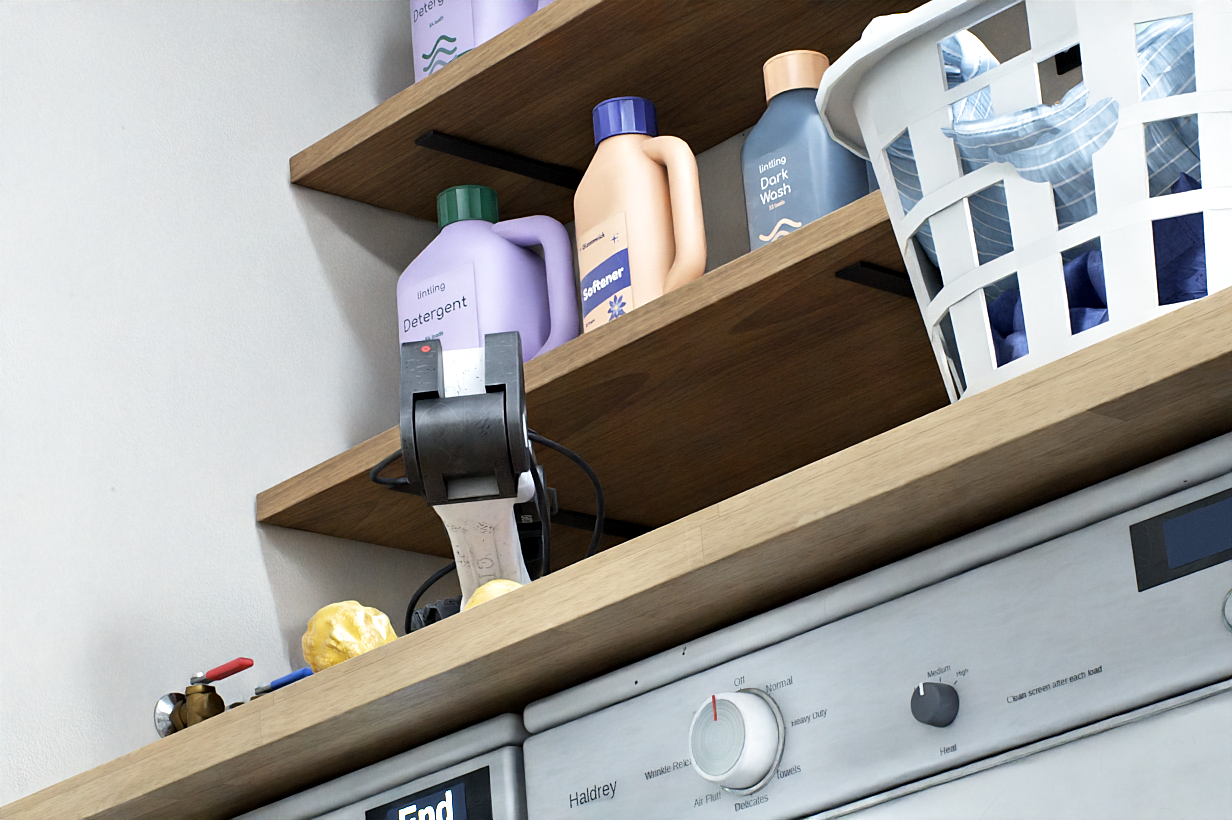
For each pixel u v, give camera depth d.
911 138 2.134
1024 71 2.070
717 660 2.225
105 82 3.294
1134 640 1.964
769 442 3.145
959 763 2.051
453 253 3.232
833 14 3.154
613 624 2.235
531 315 3.226
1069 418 1.936
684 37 3.174
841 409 3.079
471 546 2.672
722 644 2.219
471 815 2.370
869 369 2.991
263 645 3.206
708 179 3.403
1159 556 1.961
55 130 3.235
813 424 3.110
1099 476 2.034
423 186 3.436
